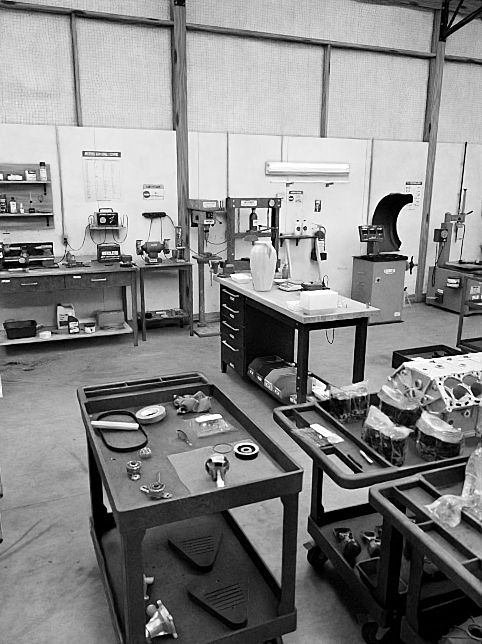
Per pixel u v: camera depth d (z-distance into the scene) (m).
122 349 6.007
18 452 3.726
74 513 3.051
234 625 2.039
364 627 2.172
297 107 7.049
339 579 2.561
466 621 2.085
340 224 7.578
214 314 7.152
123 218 6.185
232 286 4.705
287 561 1.986
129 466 1.977
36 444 3.840
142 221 6.493
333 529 2.643
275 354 4.858
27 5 5.528
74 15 5.723
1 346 6.079
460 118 8.097
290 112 7.031
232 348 4.857
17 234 5.990
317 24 6.899
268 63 6.769
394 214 7.777
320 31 6.937
